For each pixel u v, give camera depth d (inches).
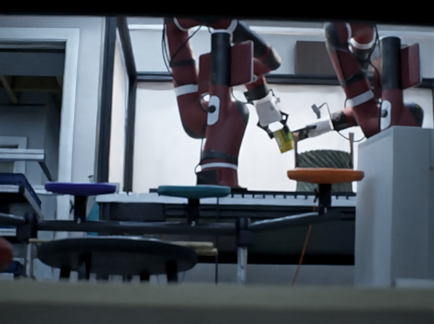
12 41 205.83
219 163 137.49
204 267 194.28
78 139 200.08
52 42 206.29
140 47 205.45
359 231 96.97
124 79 179.99
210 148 138.53
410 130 86.08
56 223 100.57
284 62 205.52
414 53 141.34
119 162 173.35
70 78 202.68
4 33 204.85
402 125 139.74
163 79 183.68
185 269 77.92
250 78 140.81
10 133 286.77
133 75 181.75
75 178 198.03
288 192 135.91
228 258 175.21
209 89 145.27
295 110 184.49
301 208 135.28
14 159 161.08
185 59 147.56
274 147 182.52
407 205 85.43
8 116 288.05
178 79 147.62
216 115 140.05
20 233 99.41
